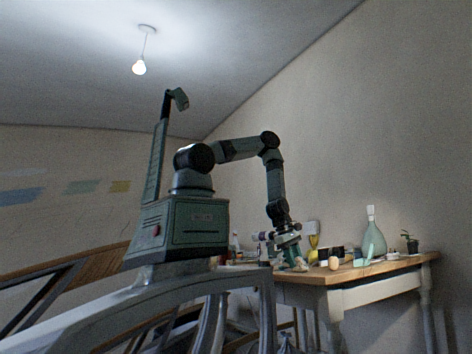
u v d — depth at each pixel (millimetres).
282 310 2199
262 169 2784
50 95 2831
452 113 1484
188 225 848
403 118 1699
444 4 1644
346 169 1960
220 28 2197
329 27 2383
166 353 2409
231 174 3307
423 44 1696
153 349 2400
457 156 1423
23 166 3246
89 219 3294
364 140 1891
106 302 751
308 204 2180
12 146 3266
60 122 3329
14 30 2147
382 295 1117
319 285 966
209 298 1083
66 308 3167
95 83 2658
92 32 2097
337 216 1937
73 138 3411
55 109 3066
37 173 3257
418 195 1536
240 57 2592
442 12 1643
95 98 2894
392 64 1840
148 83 2717
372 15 2063
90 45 2214
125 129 3634
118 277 3305
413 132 1631
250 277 888
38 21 2057
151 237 846
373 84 1928
